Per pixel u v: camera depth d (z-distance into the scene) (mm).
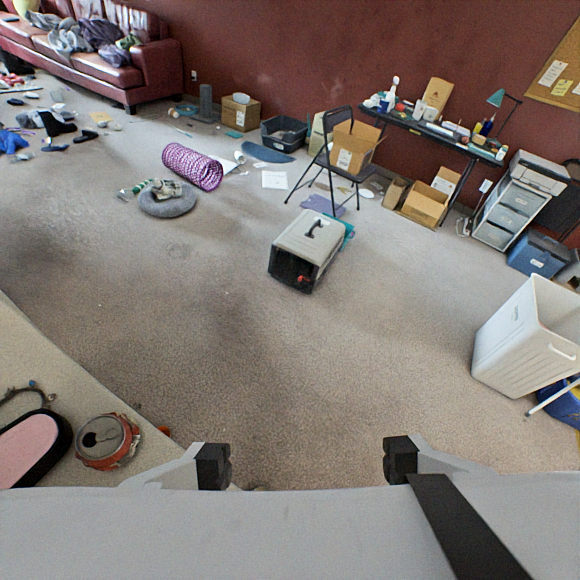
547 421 1520
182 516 57
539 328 1218
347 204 2563
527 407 1558
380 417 1395
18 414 361
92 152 2472
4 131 2293
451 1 1979
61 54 2896
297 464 1201
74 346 1340
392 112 2194
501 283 2263
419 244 2379
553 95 2014
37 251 1661
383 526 53
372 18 2244
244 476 1136
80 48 2955
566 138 2126
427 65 2270
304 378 1465
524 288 1476
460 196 2818
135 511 58
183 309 1595
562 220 2387
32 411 339
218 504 61
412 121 2206
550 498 56
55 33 3055
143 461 357
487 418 1476
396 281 2037
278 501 62
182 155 2236
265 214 2262
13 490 68
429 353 1691
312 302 1785
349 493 64
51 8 3308
